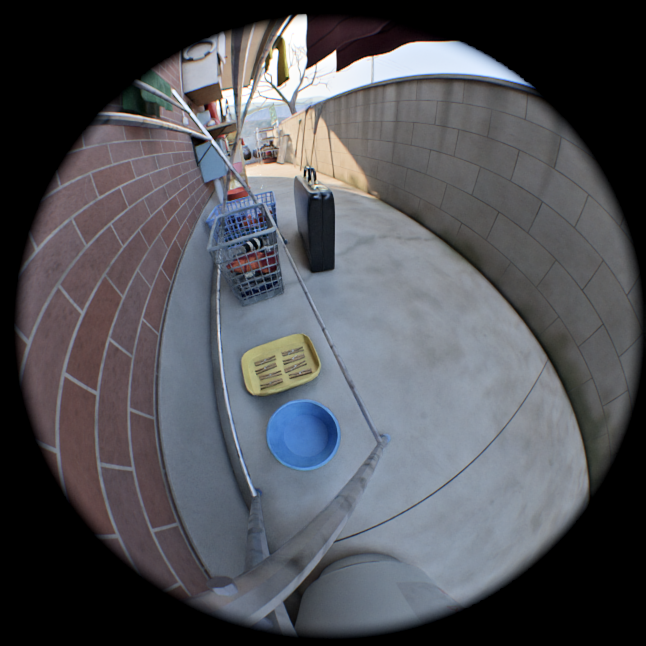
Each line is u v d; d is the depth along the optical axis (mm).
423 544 239
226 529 198
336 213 1250
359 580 122
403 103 629
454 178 747
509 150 338
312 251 737
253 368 573
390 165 1149
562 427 327
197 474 246
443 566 160
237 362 586
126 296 231
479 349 602
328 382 553
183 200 565
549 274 463
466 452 397
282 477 390
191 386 392
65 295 75
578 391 333
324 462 362
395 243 1004
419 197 1081
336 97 1054
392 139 957
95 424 90
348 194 1565
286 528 298
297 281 805
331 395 530
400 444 440
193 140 612
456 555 177
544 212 363
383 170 1251
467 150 550
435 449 419
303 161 2721
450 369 563
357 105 957
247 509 318
